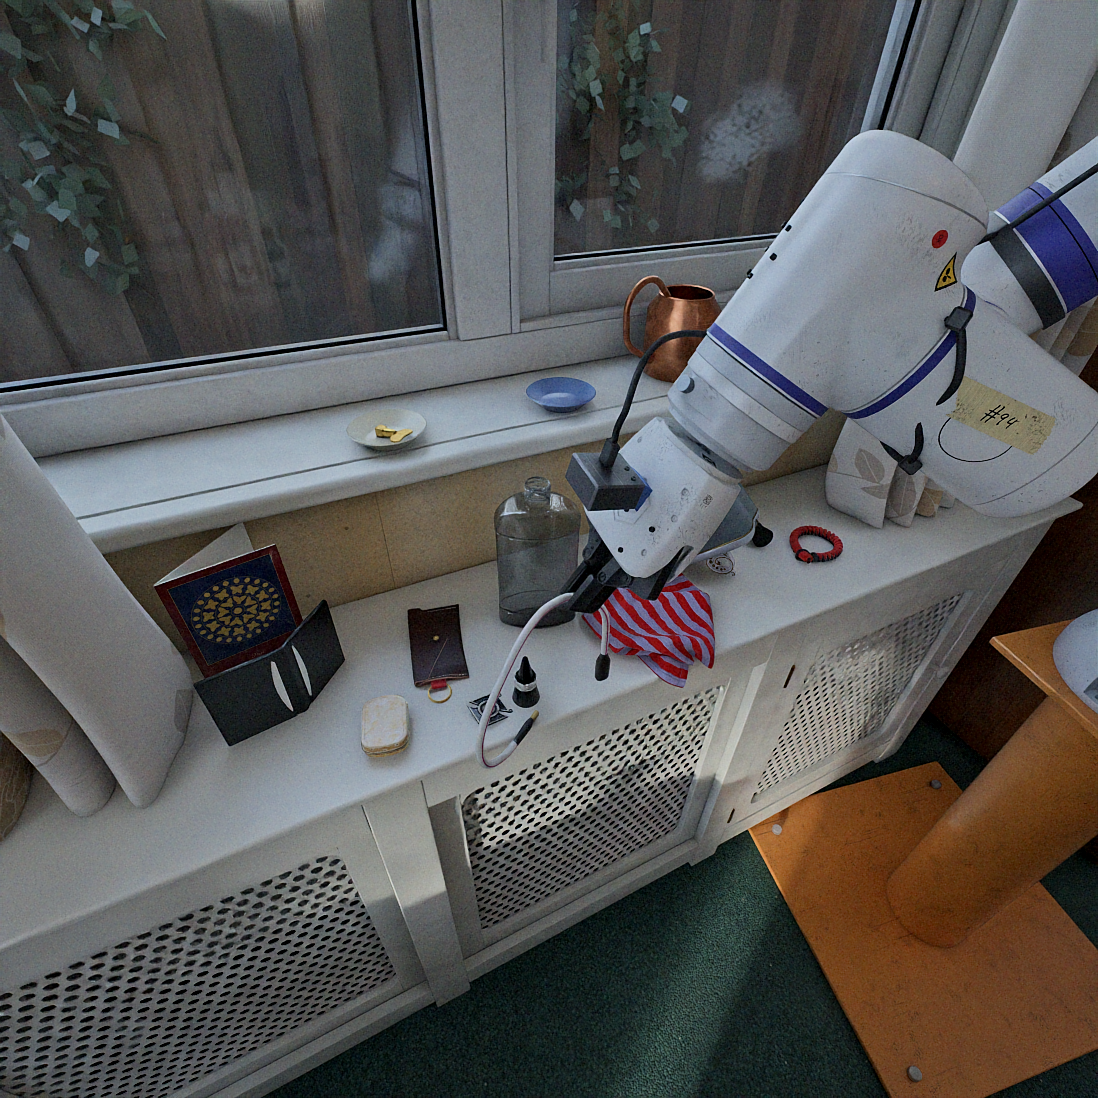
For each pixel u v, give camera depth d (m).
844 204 0.338
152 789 0.514
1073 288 0.429
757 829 1.205
